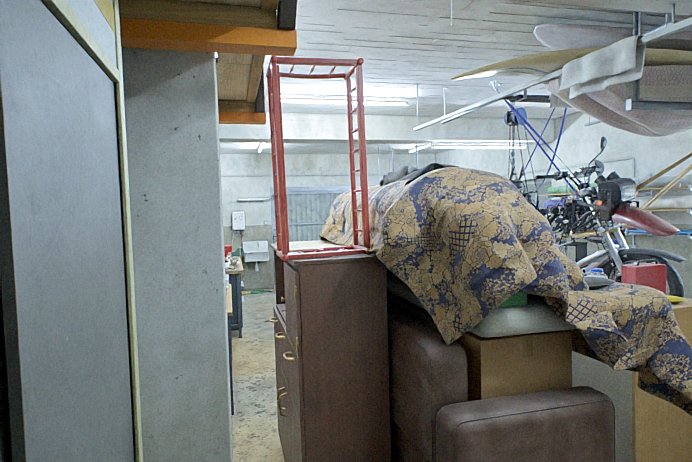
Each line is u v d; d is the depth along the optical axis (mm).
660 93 3077
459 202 1756
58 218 552
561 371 2005
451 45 3574
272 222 9782
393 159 9438
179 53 1395
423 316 2198
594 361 2631
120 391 814
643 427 2425
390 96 5127
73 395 579
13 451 442
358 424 2149
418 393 1912
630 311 1771
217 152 1434
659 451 2471
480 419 1695
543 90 5082
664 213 5143
